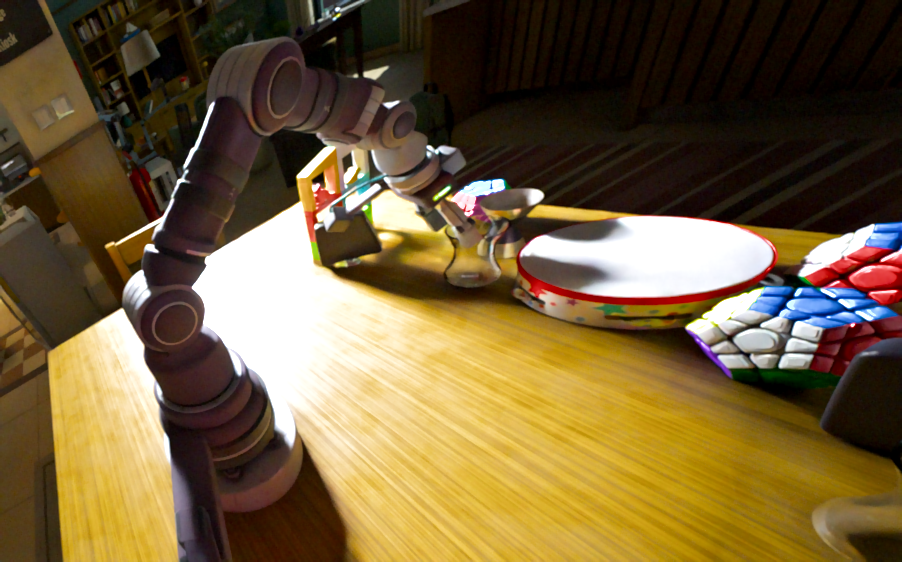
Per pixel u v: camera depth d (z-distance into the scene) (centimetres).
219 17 551.9
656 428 28.4
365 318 50.7
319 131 30.4
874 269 25.6
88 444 57.7
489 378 37.0
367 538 31.7
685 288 31.1
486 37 202.5
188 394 33.0
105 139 175.8
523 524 27.8
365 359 45.6
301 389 46.7
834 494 22.4
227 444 34.0
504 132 194.3
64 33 513.2
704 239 33.4
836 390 22.8
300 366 49.6
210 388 32.6
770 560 21.7
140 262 212.6
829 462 23.4
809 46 109.9
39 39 150.6
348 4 453.8
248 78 22.8
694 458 26.3
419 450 35.0
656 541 24.3
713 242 32.9
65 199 184.5
